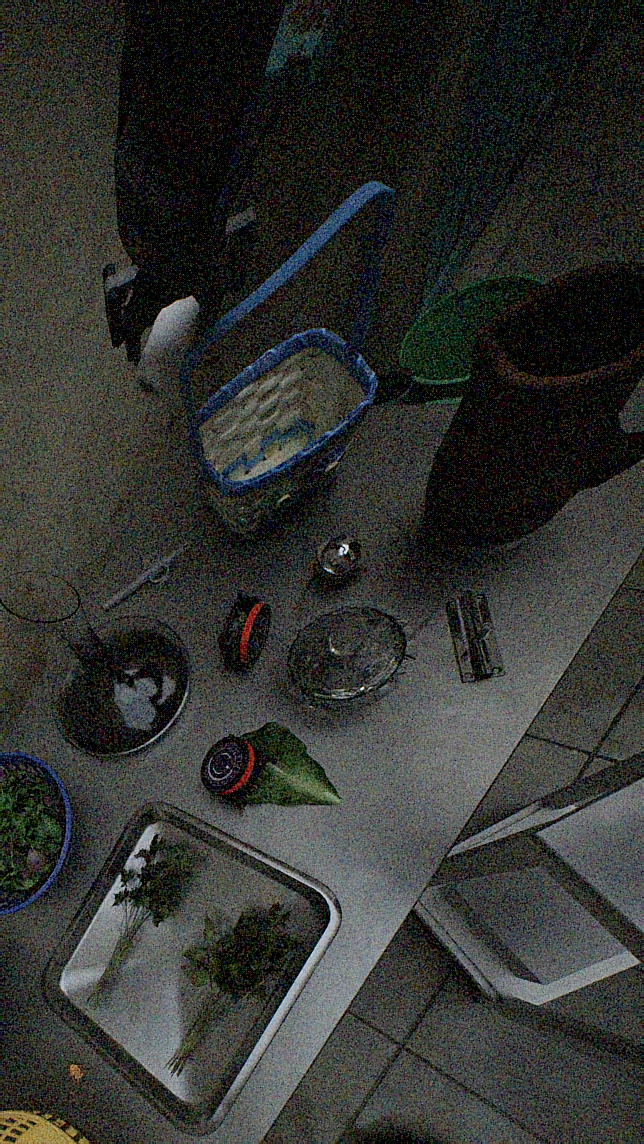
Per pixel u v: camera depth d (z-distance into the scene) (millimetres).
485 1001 873
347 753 478
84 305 498
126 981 536
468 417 369
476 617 440
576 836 376
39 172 409
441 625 463
